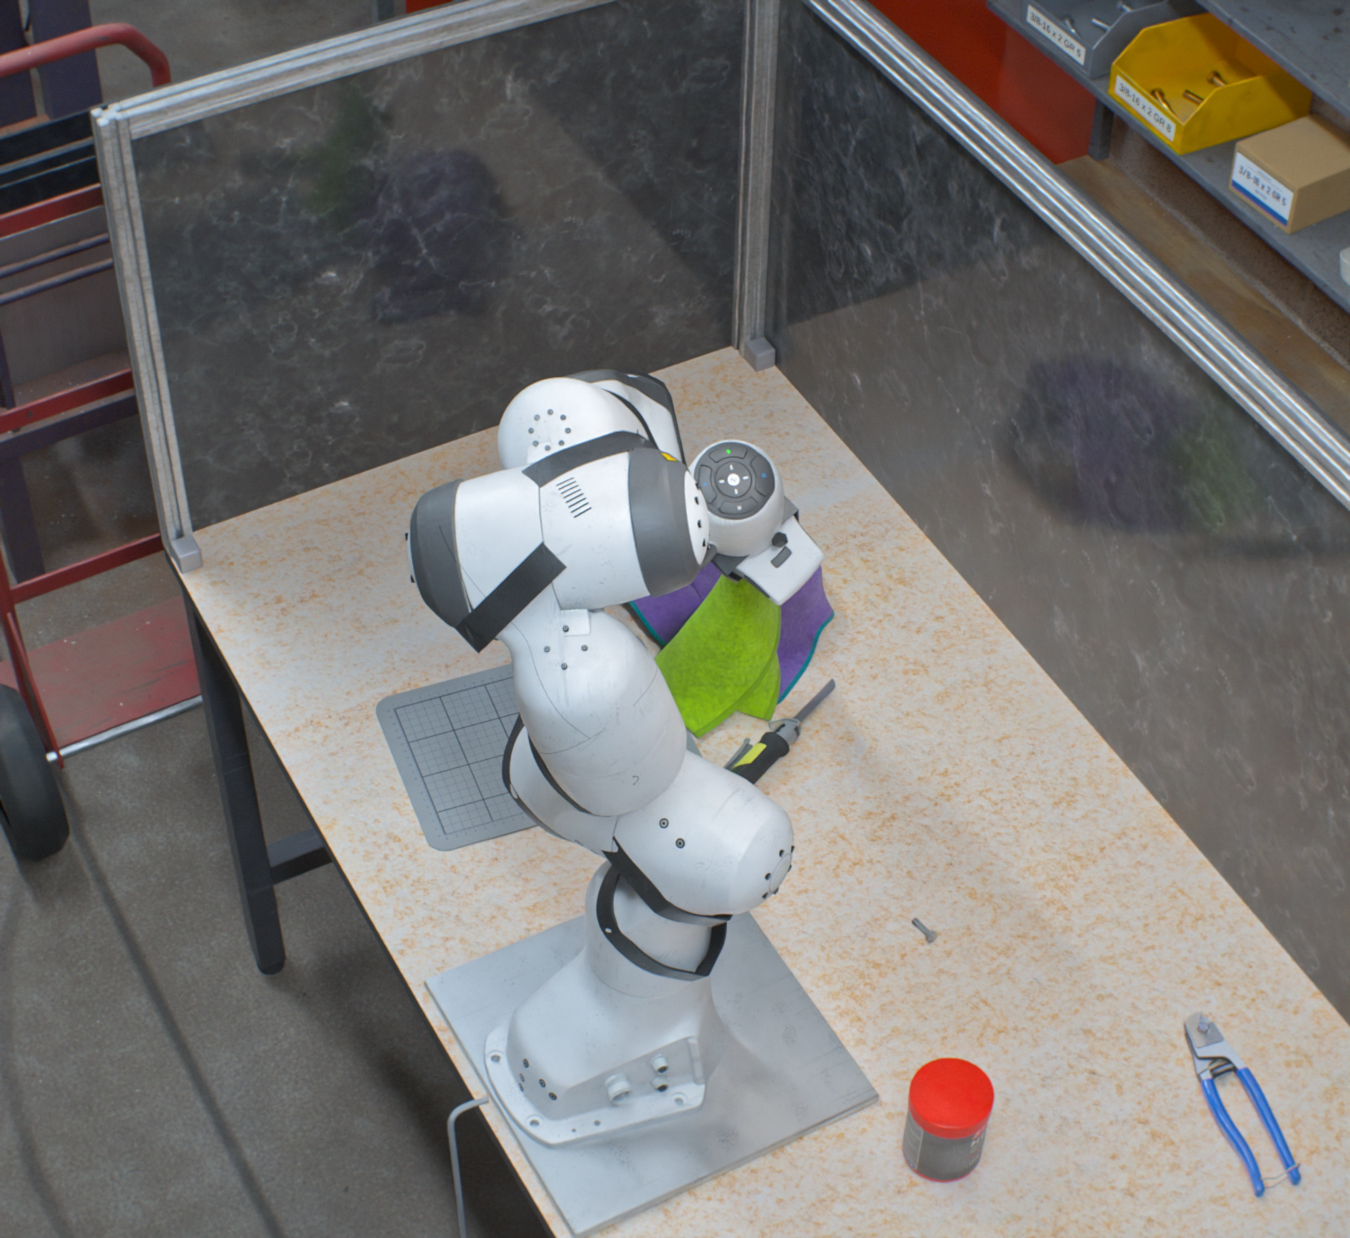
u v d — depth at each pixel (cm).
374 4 270.5
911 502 271.8
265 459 268.4
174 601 370.9
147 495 388.6
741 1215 209.8
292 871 309.9
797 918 233.3
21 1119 304.1
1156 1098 218.8
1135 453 226.0
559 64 252.8
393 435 276.0
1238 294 281.1
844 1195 211.4
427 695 252.7
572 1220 207.8
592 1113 214.7
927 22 305.4
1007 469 249.3
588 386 179.0
